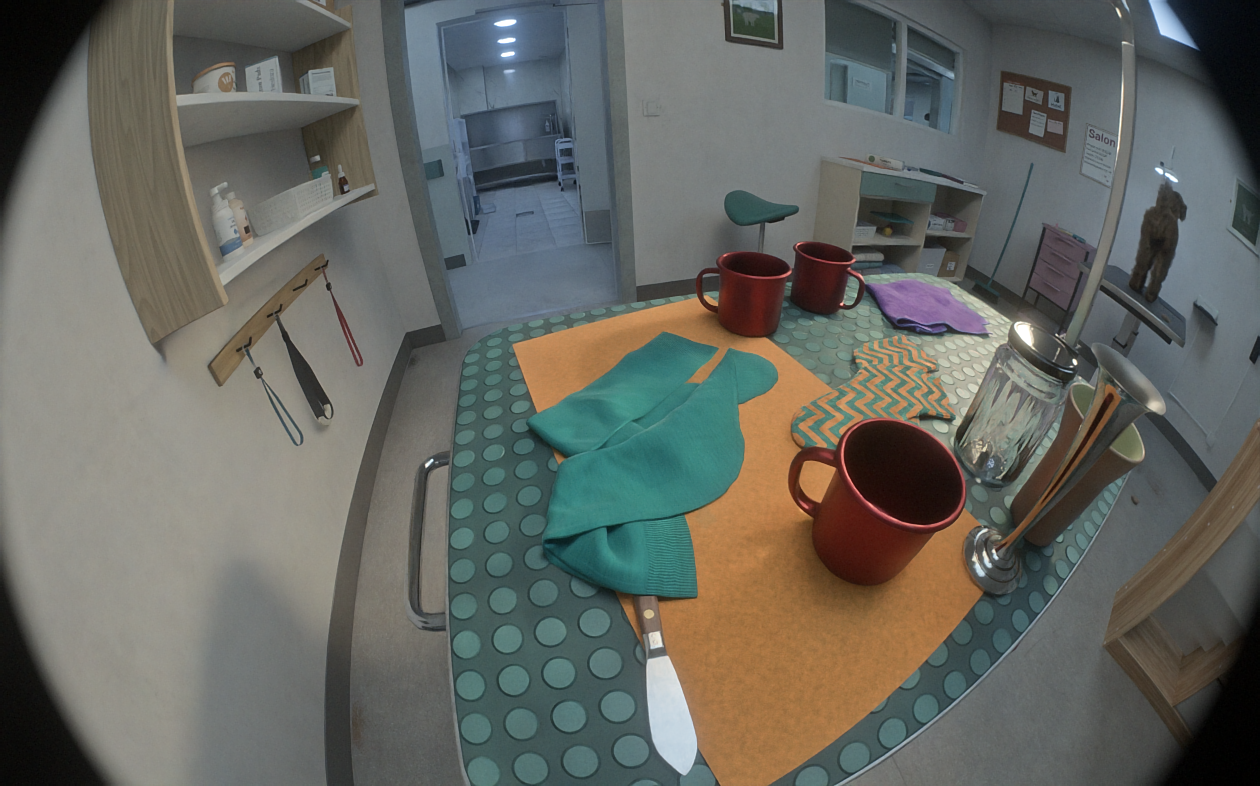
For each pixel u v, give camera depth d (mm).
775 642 200
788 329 482
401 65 1202
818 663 185
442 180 2644
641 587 224
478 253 3369
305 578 742
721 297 462
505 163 6047
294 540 750
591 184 2949
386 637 859
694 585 233
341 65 804
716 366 404
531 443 346
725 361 401
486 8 1863
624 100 1612
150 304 330
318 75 688
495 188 6665
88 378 199
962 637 174
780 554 248
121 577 198
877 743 138
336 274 1237
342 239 1292
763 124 1834
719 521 273
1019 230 2130
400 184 1555
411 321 1991
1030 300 2213
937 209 2433
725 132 1827
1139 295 713
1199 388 686
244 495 602
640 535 253
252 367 711
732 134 1841
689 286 2350
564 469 300
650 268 2220
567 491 288
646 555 240
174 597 305
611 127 1689
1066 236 1493
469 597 232
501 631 215
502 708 175
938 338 462
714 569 244
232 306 635
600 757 154
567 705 179
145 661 175
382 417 1521
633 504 279
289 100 524
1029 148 1720
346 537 1010
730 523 271
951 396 365
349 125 953
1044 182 1717
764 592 227
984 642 166
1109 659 433
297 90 785
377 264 1675
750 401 374
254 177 674
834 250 515
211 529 466
